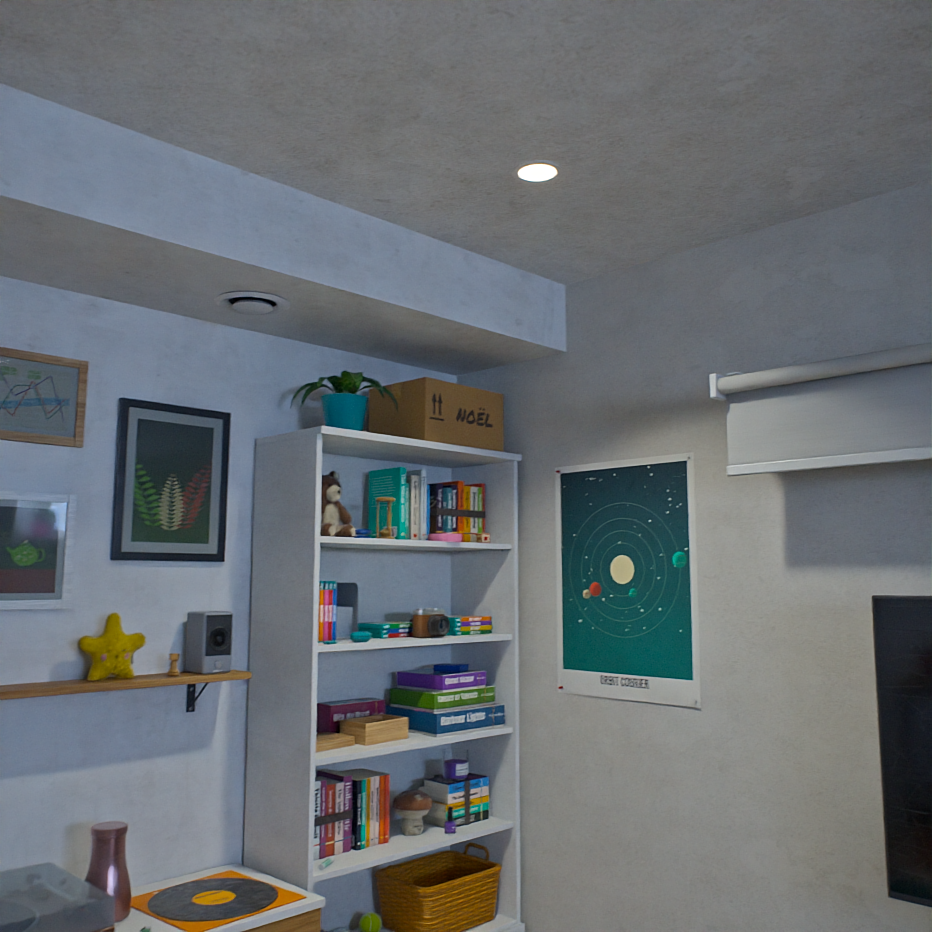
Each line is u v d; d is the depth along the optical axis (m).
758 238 2.502
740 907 2.366
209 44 1.641
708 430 2.557
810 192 2.264
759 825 2.350
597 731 2.730
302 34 1.611
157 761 2.388
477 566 3.078
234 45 1.644
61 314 2.315
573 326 2.936
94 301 2.379
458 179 2.192
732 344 2.528
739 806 2.393
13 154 1.775
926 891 1.940
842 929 2.182
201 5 1.530
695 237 2.561
